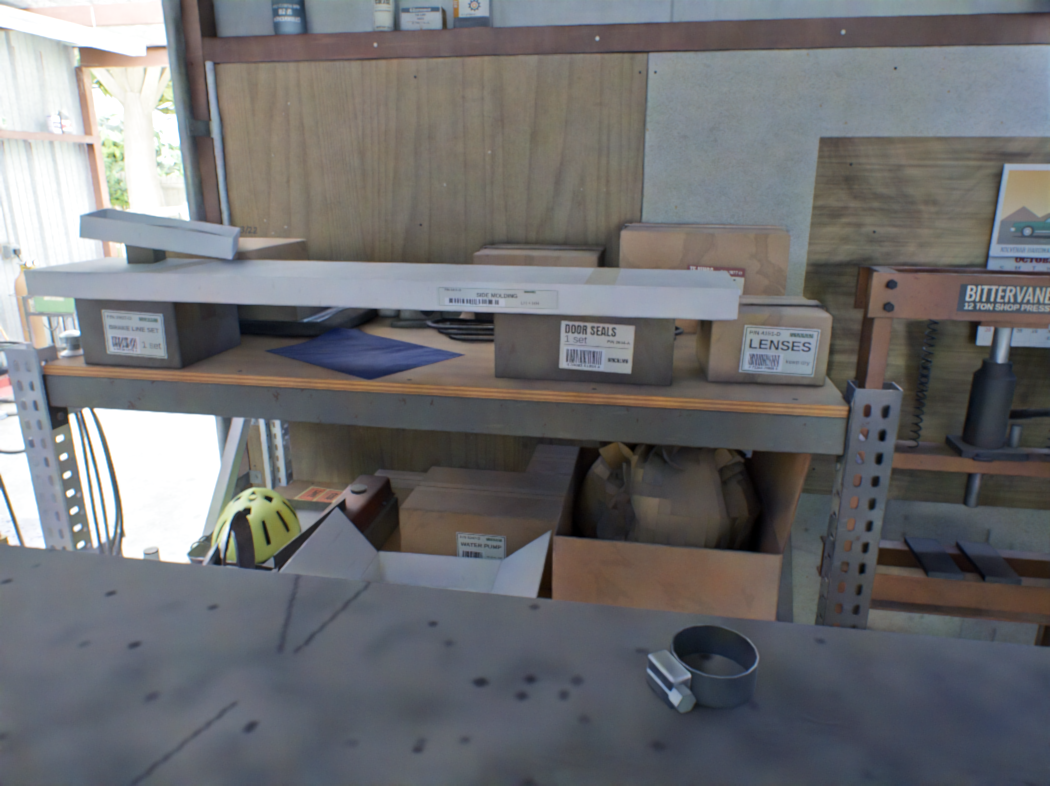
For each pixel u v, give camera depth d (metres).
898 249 1.904
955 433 2.010
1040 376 1.930
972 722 0.245
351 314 1.638
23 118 6.679
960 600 1.754
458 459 2.297
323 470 2.393
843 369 2.014
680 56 1.866
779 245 1.502
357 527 1.794
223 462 2.013
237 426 2.050
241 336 1.562
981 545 1.832
